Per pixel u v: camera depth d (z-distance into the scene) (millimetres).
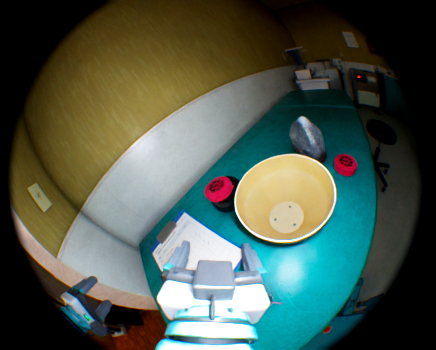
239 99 652
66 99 139
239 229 291
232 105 632
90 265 155
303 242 184
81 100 198
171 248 336
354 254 88
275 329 68
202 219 377
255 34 578
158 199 509
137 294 215
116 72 252
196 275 72
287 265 169
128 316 397
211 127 589
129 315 421
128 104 342
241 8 357
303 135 277
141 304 224
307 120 258
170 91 427
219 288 60
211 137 604
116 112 322
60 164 197
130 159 401
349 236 121
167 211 548
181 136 510
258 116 789
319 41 707
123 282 217
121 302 171
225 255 249
